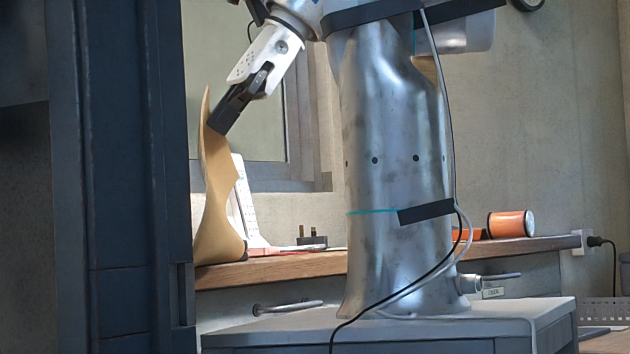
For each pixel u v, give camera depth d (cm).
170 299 115.2
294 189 249.9
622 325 320.3
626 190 406.4
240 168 205.7
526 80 344.9
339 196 257.3
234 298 157.4
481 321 111.6
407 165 125.2
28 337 111.2
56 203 108.4
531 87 347.4
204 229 138.4
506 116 331.5
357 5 126.2
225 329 122.9
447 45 129.8
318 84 259.8
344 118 128.7
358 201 126.5
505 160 328.7
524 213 230.2
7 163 113.5
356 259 126.6
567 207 362.4
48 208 110.2
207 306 152.8
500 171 325.4
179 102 116.9
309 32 161.2
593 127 385.9
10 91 113.4
